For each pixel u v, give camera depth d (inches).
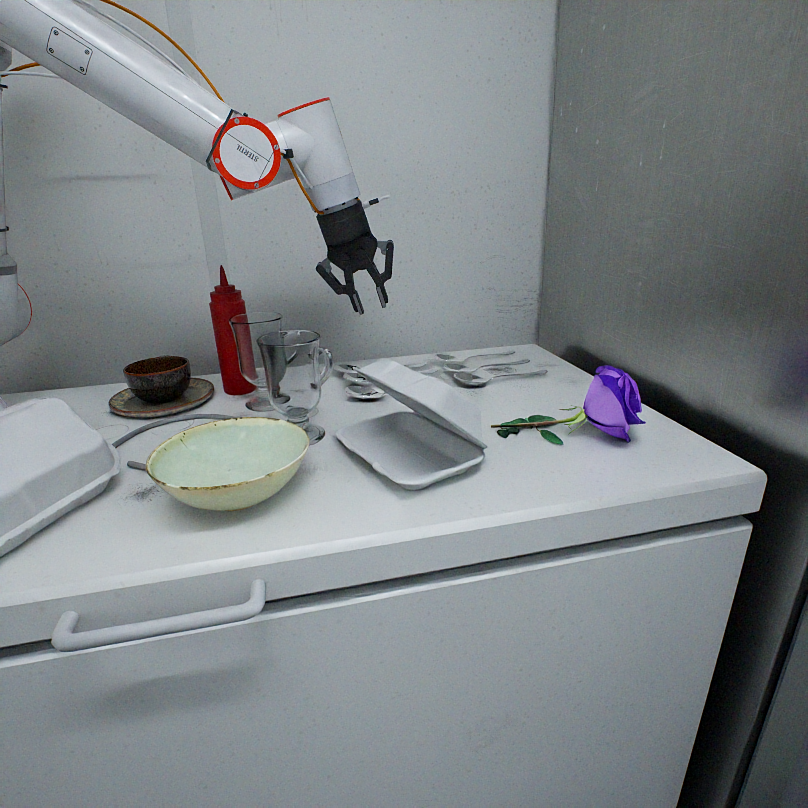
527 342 48.03
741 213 24.82
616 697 26.38
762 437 25.09
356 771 23.97
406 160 40.06
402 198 41.00
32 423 20.35
